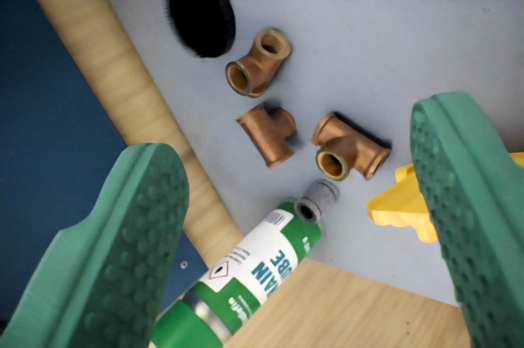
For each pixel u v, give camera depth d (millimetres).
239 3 268
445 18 173
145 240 66
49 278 52
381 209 173
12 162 364
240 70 274
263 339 656
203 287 322
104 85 435
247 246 350
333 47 235
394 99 227
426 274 312
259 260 339
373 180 288
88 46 417
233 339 609
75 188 411
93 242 56
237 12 276
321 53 245
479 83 181
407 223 161
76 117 404
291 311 700
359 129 265
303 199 318
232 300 316
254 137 300
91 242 55
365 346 902
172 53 384
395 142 248
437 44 184
